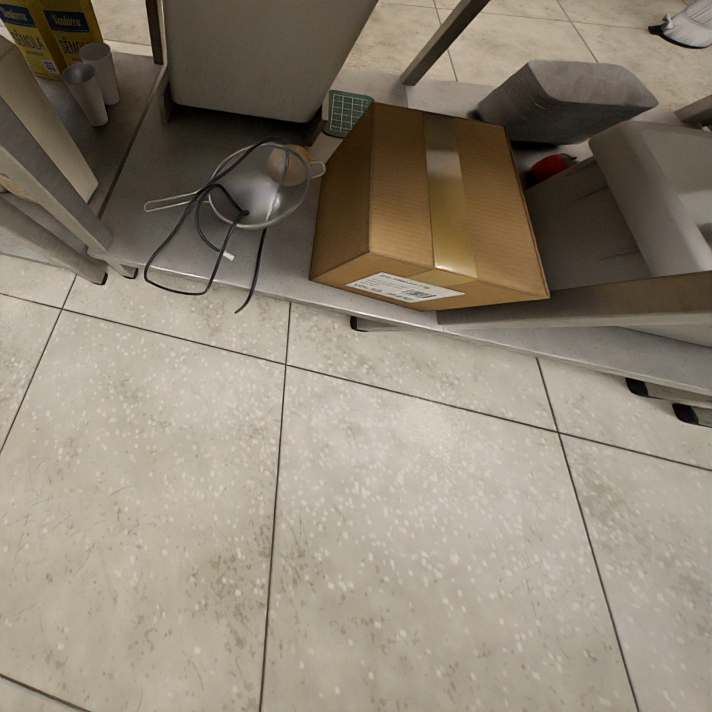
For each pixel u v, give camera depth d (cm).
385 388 51.5
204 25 36.2
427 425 48.9
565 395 50.6
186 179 47.1
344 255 30.1
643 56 93.6
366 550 42.1
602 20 103.3
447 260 25.2
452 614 39.1
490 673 36.8
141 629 38.9
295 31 34.4
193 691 36.4
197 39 38.1
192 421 49.6
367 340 55.2
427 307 34.5
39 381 52.6
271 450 47.6
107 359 54.2
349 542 42.5
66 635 38.7
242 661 37.5
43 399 51.3
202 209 44.4
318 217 42.2
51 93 64.7
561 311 24.2
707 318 17.9
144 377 52.7
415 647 37.8
